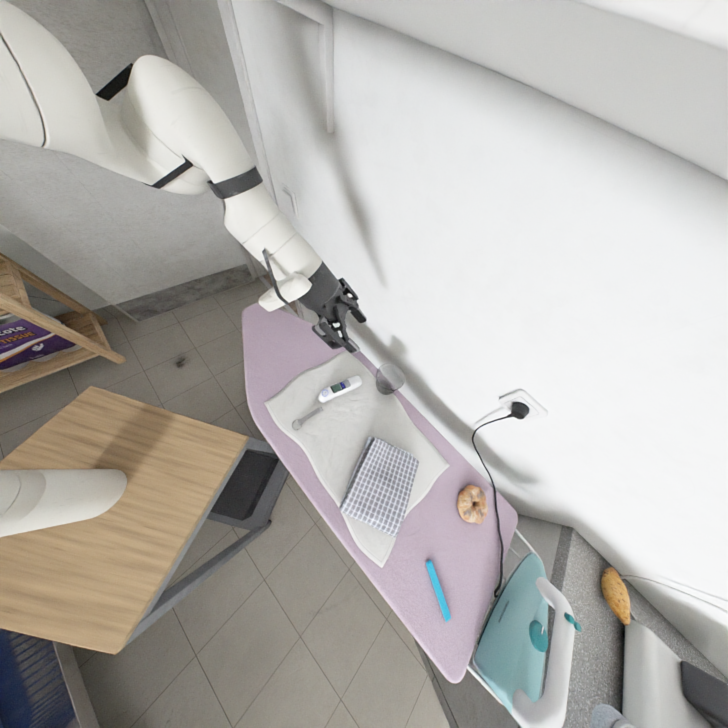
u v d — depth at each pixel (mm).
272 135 553
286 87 430
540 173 243
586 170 216
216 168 175
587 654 427
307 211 641
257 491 872
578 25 66
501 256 327
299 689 755
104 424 437
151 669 692
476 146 271
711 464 275
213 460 459
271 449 693
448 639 377
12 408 947
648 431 311
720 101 66
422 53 253
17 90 99
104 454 412
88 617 305
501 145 253
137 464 418
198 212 1189
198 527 415
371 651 857
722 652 436
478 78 233
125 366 1182
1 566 306
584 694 392
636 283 236
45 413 973
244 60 467
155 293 1291
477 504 507
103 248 996
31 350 919
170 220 1120
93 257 990
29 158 710
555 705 283
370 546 423
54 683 541
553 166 232
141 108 143
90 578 326
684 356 239
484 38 126
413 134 315
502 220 299
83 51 659
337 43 314
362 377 632
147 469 419
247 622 811
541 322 339
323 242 676
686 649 477
